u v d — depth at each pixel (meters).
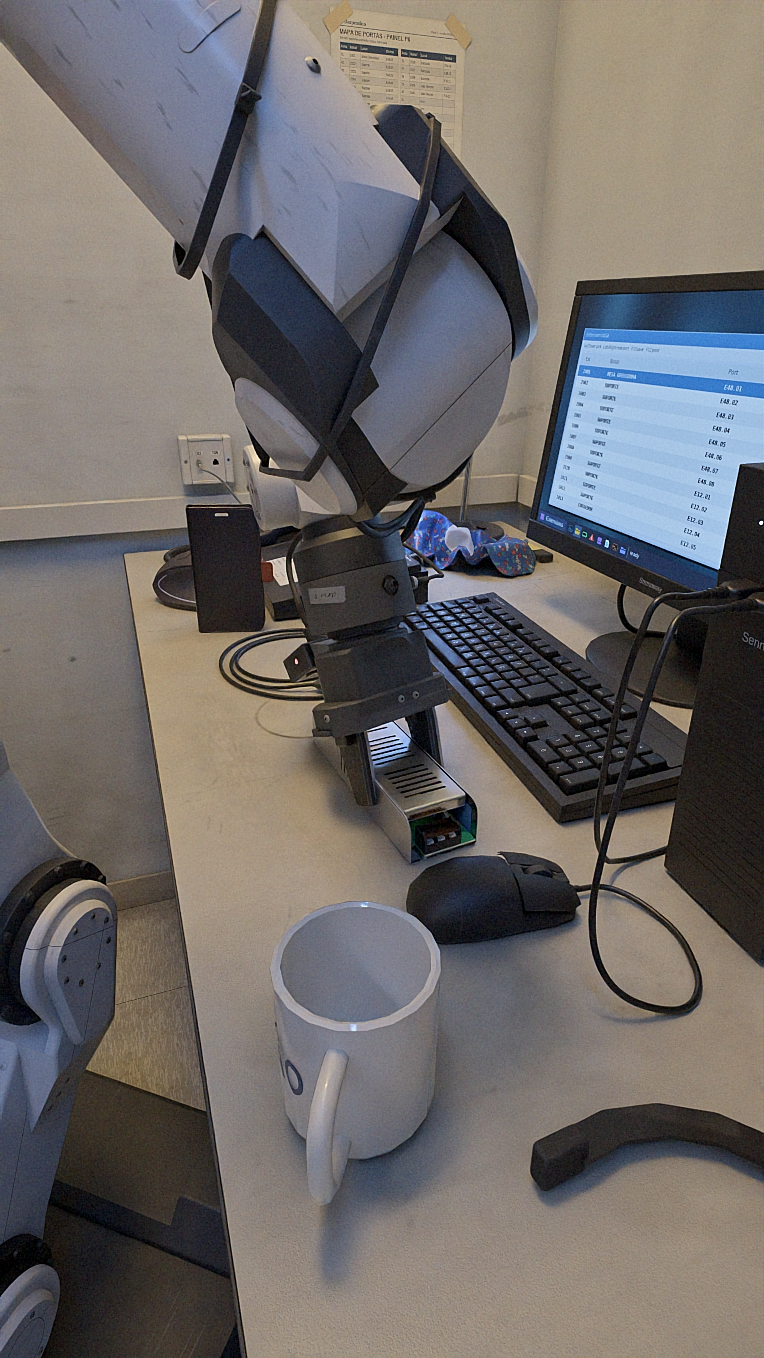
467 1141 0.382
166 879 1.587
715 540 0.745
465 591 1.125
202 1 0.266
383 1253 0.338
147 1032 1.316
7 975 0.646
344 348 0.300
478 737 0.740
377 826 0.612
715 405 0.742
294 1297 0.323
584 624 1.009
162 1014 1.349
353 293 0.294
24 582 1.275
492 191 1.281
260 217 0.283
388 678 0.606
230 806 0.636
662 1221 0.350
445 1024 0.443
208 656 0.910
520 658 0.845
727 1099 0.404
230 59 0.269
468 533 1.239
